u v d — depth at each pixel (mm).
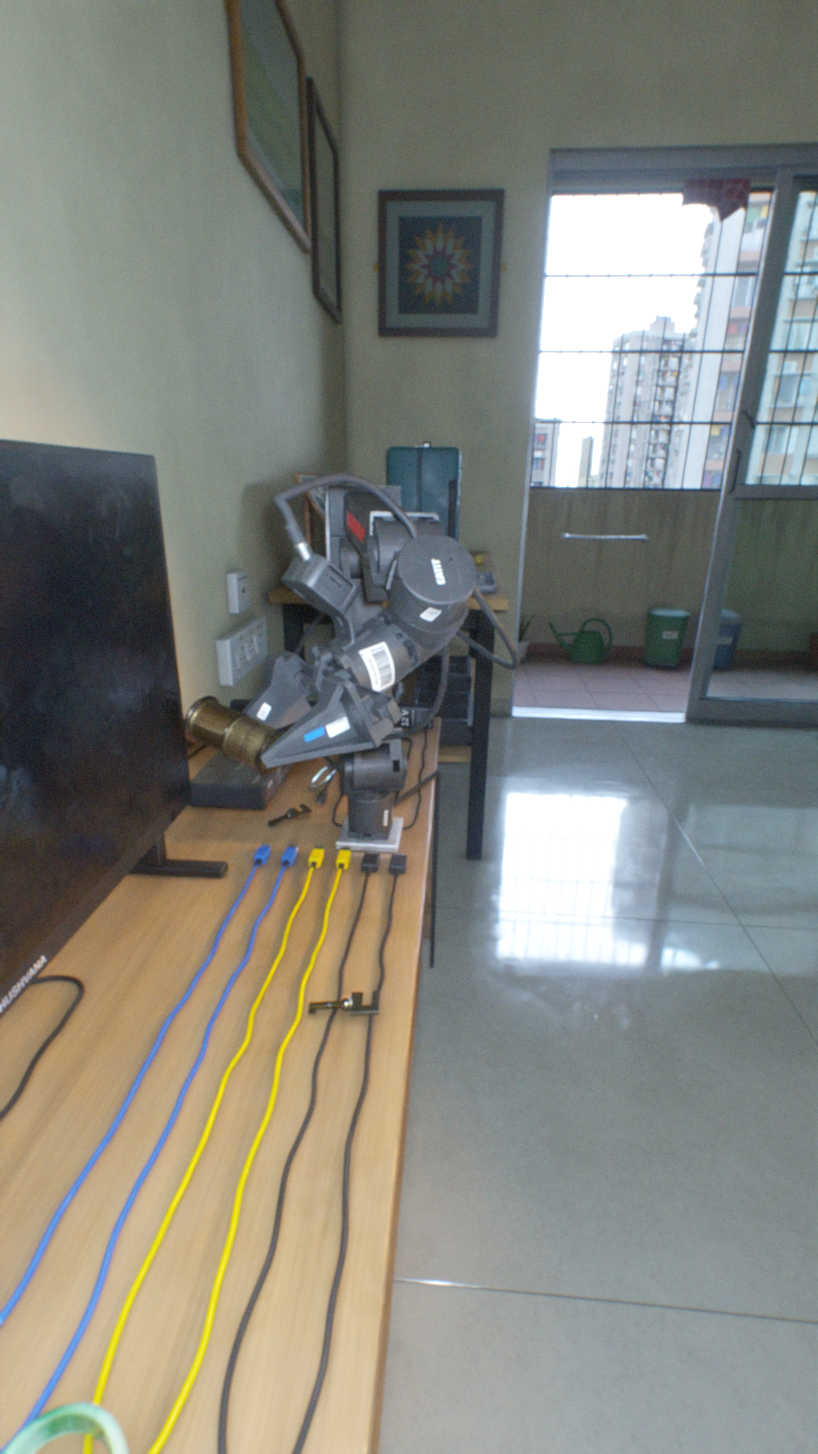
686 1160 1066
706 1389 801
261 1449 337
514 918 1648
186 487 1195
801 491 2739
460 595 500
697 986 1436
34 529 541
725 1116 1142
